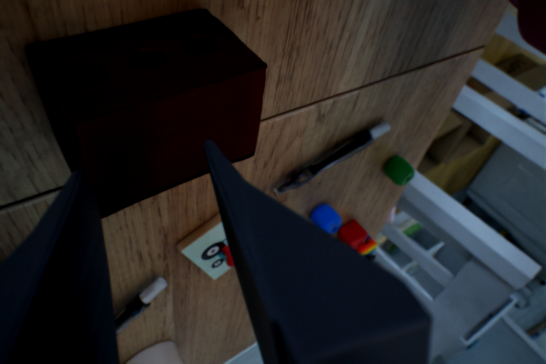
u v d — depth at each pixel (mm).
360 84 314
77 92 143
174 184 182
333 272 69
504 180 3859
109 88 146
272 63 244
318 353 57
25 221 216
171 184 181
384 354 60
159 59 168
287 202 376
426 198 688
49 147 195
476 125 2481
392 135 411
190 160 178
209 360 560
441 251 3409
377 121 372
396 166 440
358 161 406
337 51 271
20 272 80
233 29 211
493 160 3882
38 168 199
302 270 71
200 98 156
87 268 102
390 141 418
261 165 310
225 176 101
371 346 59
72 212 100
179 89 150
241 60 167
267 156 307
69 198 103
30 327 72
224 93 162
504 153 3775
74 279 93
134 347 396
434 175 3284
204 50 180
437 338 840
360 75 306
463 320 774
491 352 3052
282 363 69
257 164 306
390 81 338
